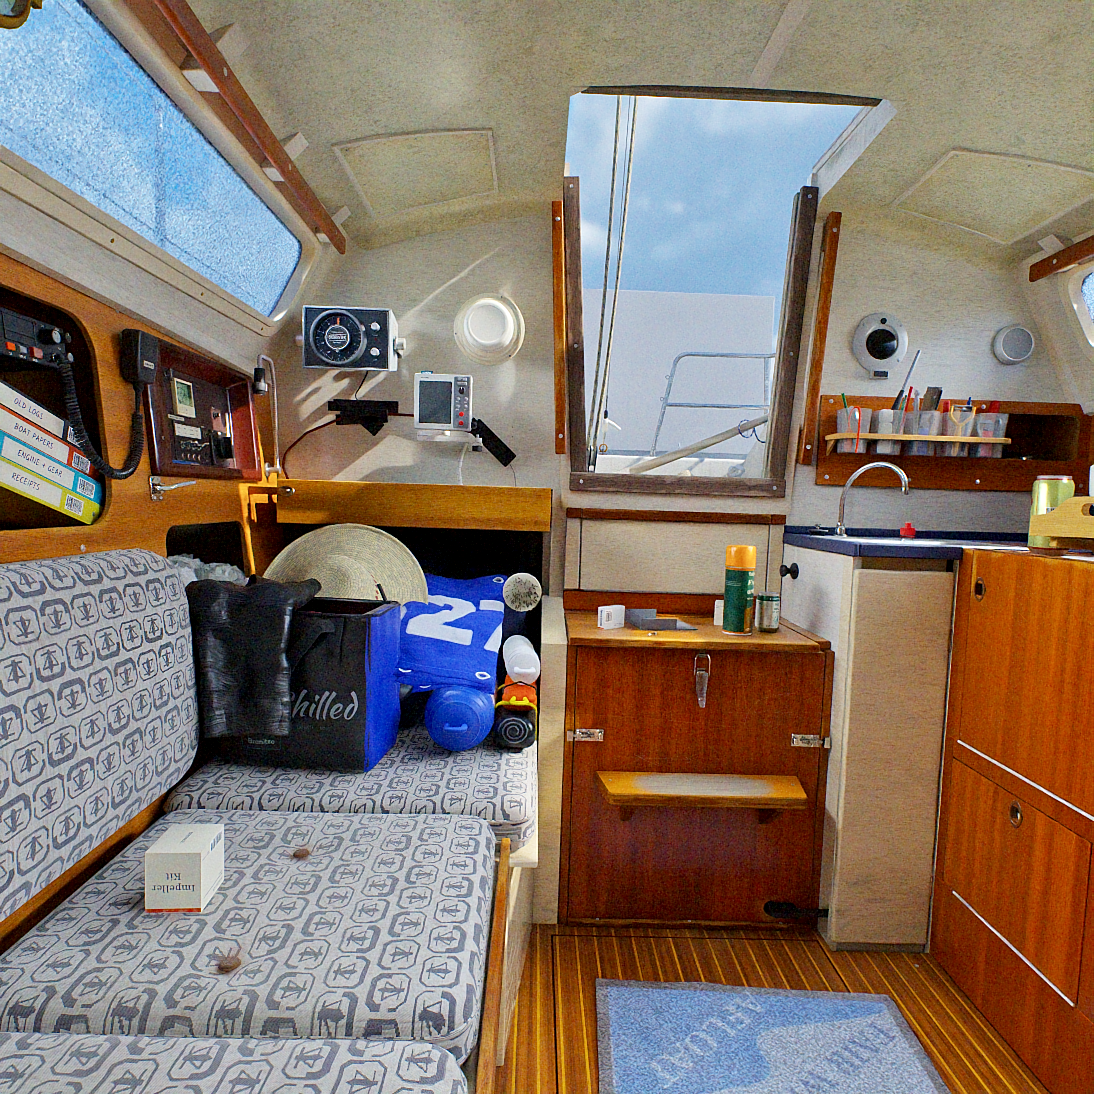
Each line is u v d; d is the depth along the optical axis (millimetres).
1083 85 1219
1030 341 1814
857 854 1473
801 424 1837
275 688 1158
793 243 1826
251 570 1615
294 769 1251
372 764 1247
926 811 1469
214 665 1162
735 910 1556
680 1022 1261
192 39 922
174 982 716
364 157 1444
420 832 1041
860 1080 1146
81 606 883
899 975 1415
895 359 1819
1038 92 1262
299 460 1821
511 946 1208
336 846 1003
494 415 1821
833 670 1520
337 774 1239
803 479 1848
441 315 1800
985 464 1843
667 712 1520
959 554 1414
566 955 1444
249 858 954
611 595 1848
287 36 1056
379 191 1593
